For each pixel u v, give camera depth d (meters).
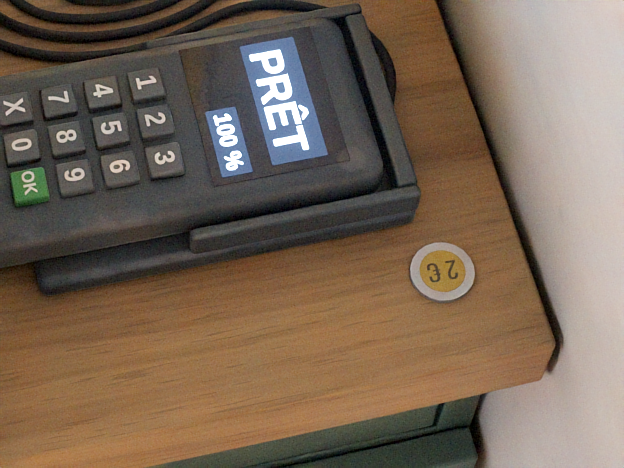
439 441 0.846
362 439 0.836
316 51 0.713
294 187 0.683
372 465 0.839
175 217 0.678
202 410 0.669
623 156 0.589
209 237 0.680
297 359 0.681
